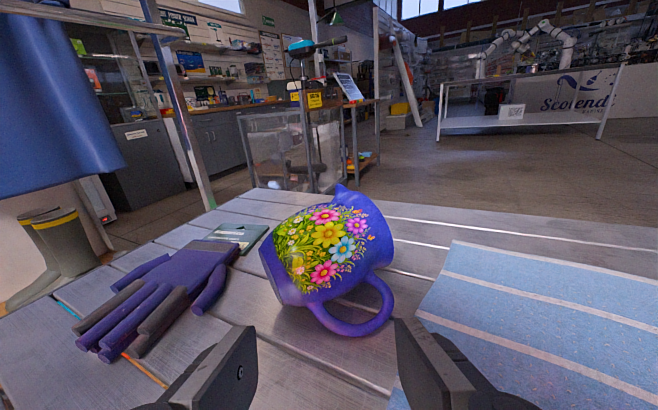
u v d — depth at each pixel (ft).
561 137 11.405
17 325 0.943
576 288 0.800
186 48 11.034
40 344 0.848
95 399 0.660
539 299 0.781
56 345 0.837
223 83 12.884
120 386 0.685
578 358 0.612
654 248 0.950
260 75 15.096
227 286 1.017
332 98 6.295
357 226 0.790
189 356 0.746
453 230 1.213
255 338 0.283
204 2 11.877
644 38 21.772
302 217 0.797
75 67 2.245
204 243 1.219
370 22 30.114
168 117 9.075
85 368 0.747
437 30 38.599
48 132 2.186
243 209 1.744
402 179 8.597
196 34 11.364
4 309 3.447
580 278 0.834
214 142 10.640
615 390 0.544
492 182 7.502
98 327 0.786
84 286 1.123
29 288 3.409
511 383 0.578
